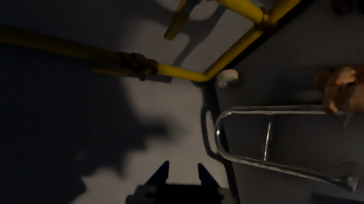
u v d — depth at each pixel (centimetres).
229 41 49.3
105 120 45.5
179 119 57.8
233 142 61.8
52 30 36.5
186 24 41.6
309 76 42.9
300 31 42.2
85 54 31.2
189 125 59.9
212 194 12.9
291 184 51.5
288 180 51.8
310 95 43.6
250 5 29.7
